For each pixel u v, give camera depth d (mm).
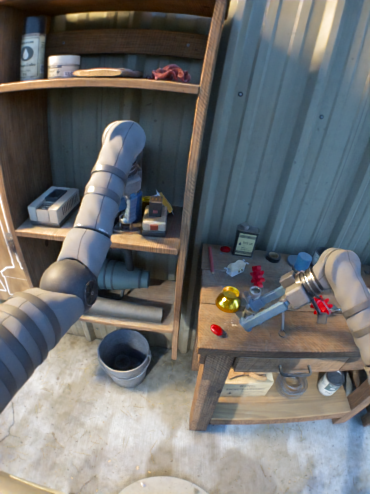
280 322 803
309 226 1096
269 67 713
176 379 1425
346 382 1593
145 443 1089
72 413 1100
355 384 1491
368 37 632
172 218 884
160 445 1099
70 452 937
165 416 1232
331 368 813
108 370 1175
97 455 971
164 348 1577
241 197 1001
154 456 1046
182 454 1086
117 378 1194
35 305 277
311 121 800
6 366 206
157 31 581
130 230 764
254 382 1118
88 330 1406
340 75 724
